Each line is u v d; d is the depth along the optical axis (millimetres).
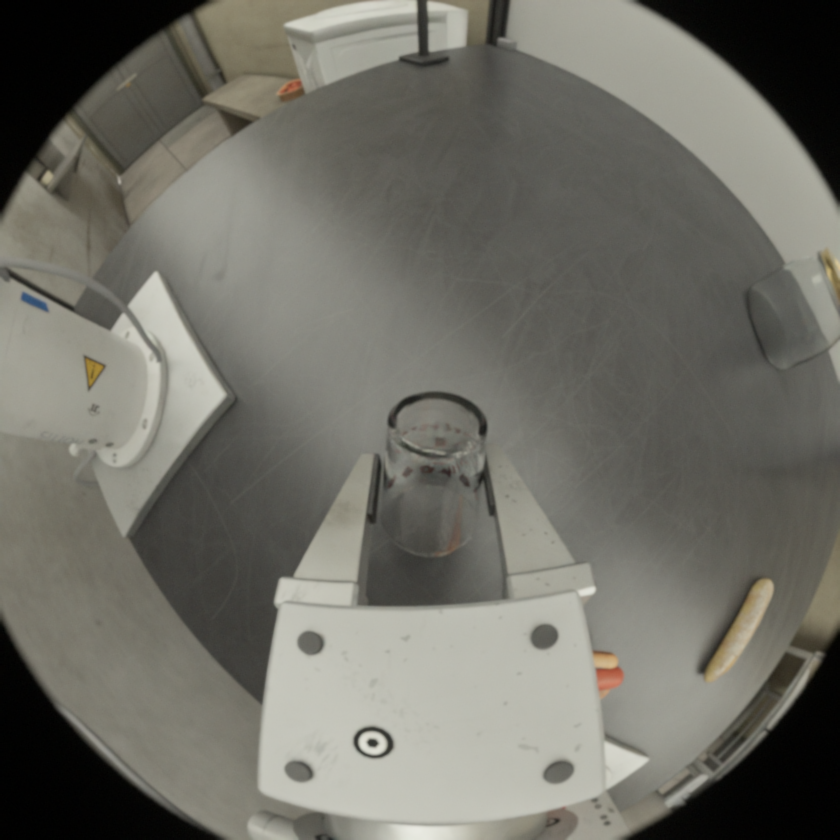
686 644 182
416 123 261
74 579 213
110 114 715
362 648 58
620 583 196
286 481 212
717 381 216
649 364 219
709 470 205
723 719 142
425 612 65
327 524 116
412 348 223
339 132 262
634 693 177
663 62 137
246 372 224
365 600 99
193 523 209
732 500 200
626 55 179
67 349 109
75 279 89
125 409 175
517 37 276
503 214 238
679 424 212
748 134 127
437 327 225
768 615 172
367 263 233
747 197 235
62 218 476
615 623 191
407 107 268
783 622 163
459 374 220
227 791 127
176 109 1376
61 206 460
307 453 215
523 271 230
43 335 85
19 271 232
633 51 159
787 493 195
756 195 212
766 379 215
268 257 238
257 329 228
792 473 198
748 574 187
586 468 209
